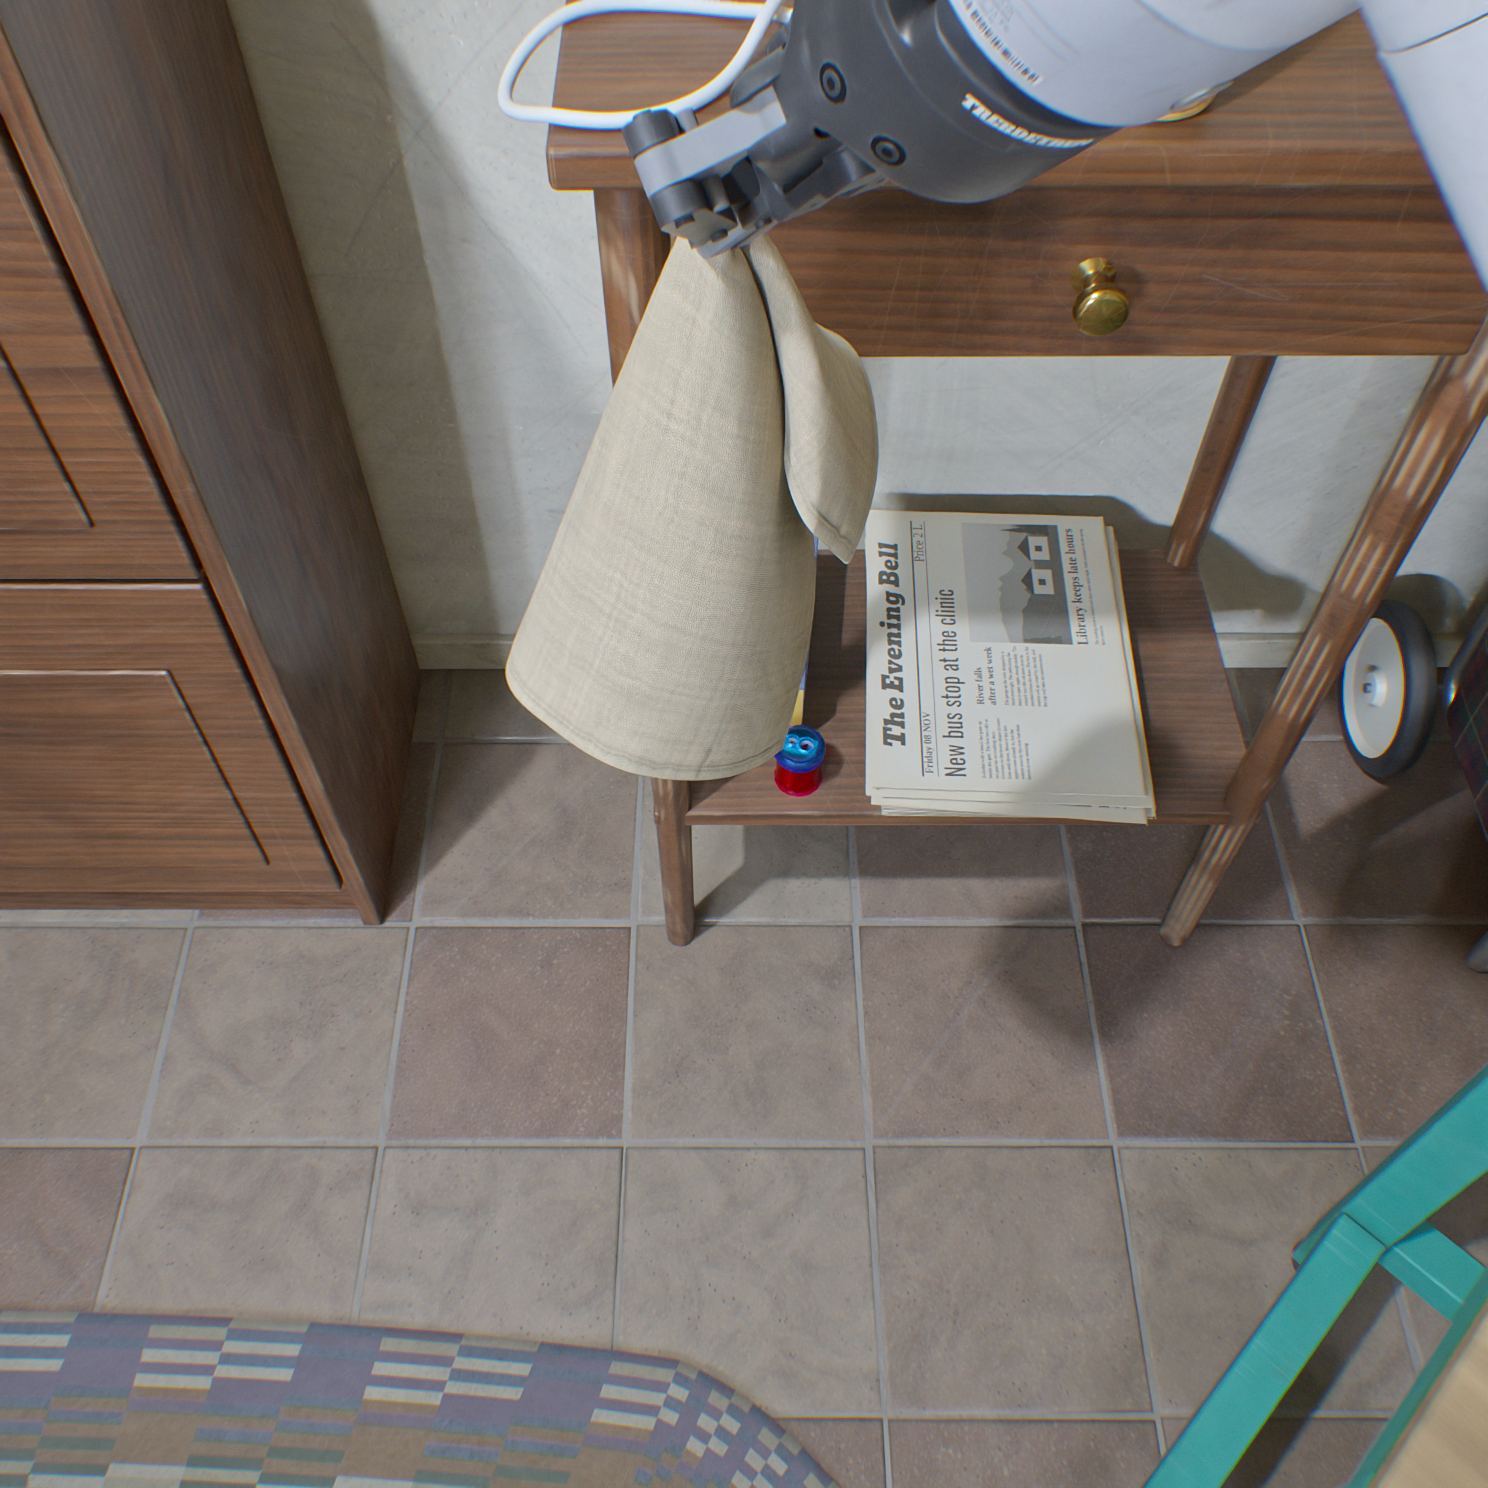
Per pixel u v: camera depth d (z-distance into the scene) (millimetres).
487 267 1084
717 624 517
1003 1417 1052
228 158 902
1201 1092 1197
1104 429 1216
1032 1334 1084
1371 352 725
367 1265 1117
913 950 1277
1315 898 1306
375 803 1269
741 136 326
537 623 542
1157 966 1266
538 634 541
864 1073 1210
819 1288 1106
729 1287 1106
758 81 316
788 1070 1211
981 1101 1194
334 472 1140
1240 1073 1207
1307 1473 1028
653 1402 1053
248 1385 1061
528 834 1350
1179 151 622
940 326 712
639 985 1258
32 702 1007
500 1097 1198
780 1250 1123
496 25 933
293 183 1027
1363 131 626
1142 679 1181
